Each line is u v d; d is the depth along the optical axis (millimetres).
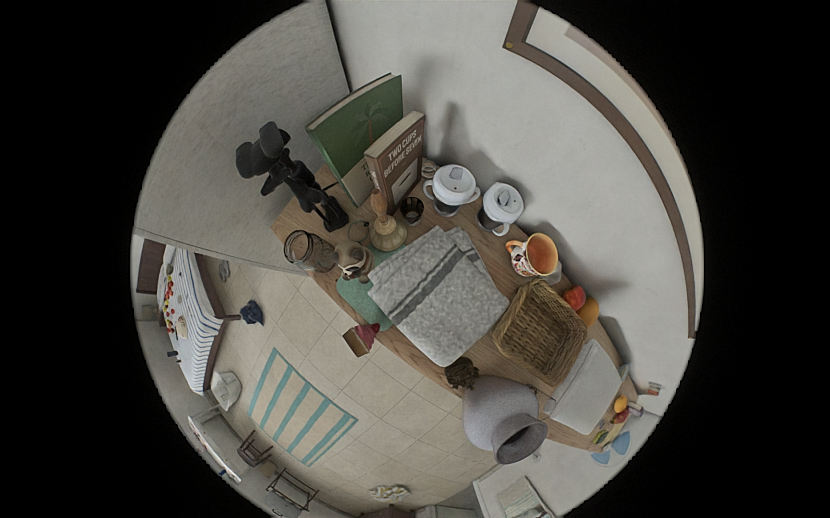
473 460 1146
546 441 944
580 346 290
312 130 162
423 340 328
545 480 530
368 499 967
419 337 329
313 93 245
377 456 1148
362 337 311
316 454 1097
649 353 201
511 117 198
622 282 234
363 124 226
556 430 316
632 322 249
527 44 69
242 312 1242
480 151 312
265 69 107
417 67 195
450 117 277
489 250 396
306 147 362
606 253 240
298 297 1376
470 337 330
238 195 270
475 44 109
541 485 505
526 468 815
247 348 1269
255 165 123
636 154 74
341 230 395
